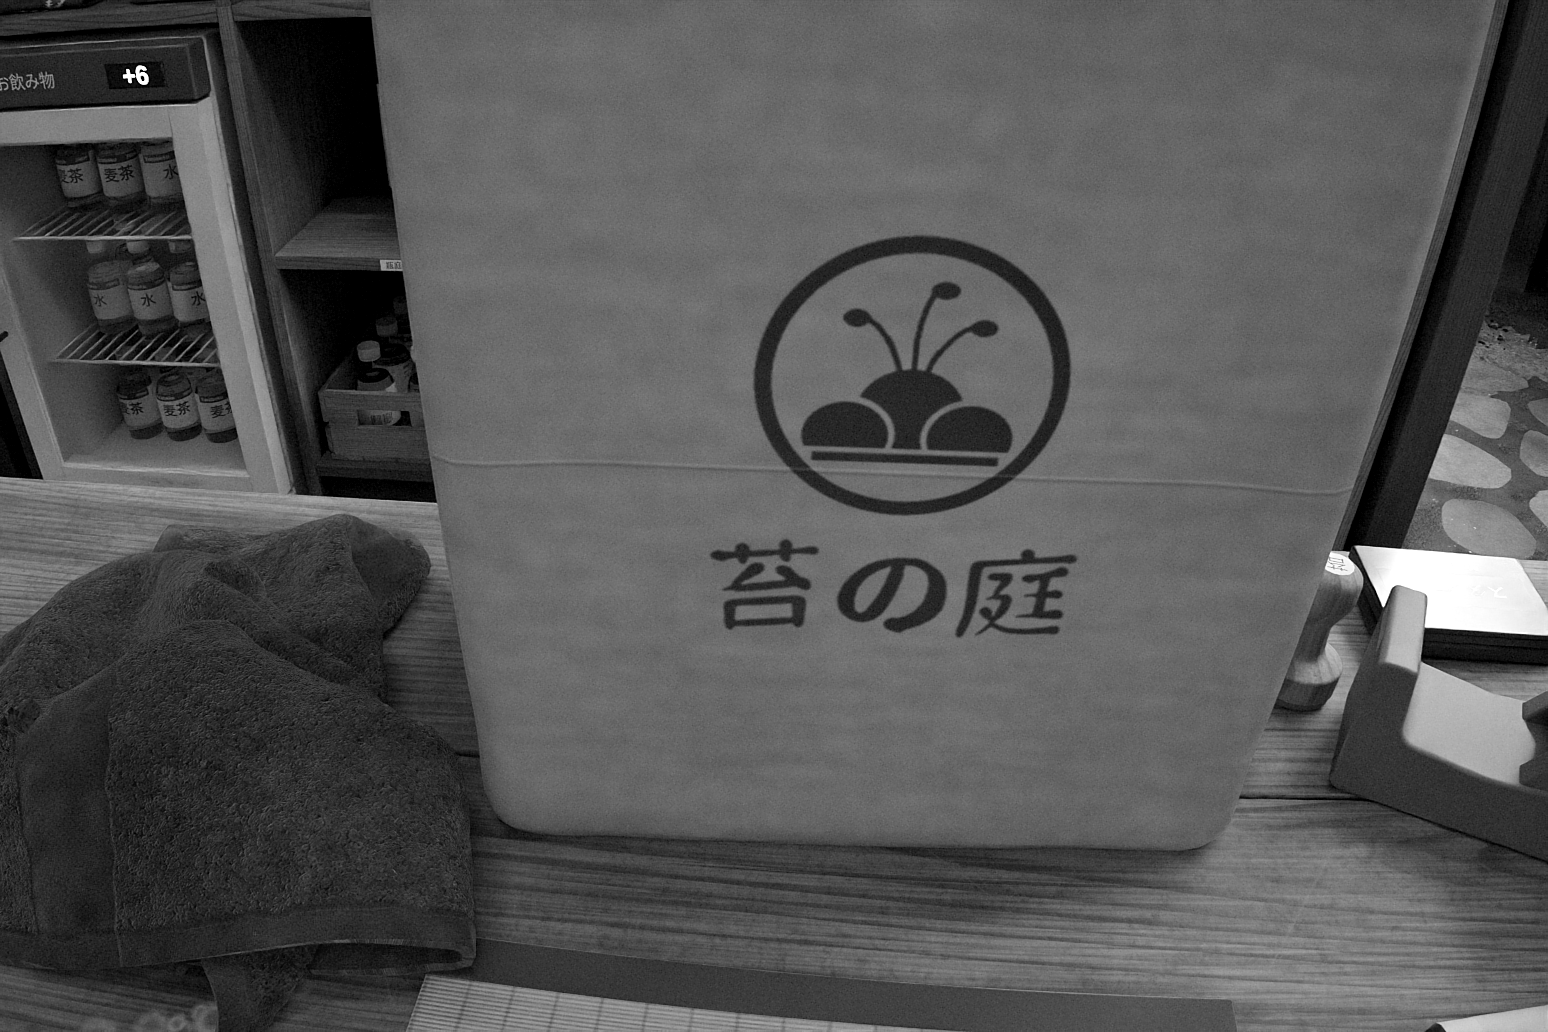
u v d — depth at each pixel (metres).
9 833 0.366
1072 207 0.280
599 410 0.317
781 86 0.266
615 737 0.388
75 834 0.359
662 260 0.292
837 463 0.324
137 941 0.347
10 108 1.469
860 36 0.259
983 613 0.352
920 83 0.265
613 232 0.288
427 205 0.283
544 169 0.279
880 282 0.293
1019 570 0.343
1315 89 0.261
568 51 0.263
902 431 0.317
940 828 0.404
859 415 0.315
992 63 0.261
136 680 0.383
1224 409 0.311
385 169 1.907
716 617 0.356
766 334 0.302
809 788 0.397
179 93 1.432
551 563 0.346
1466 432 2.366
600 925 0.385
